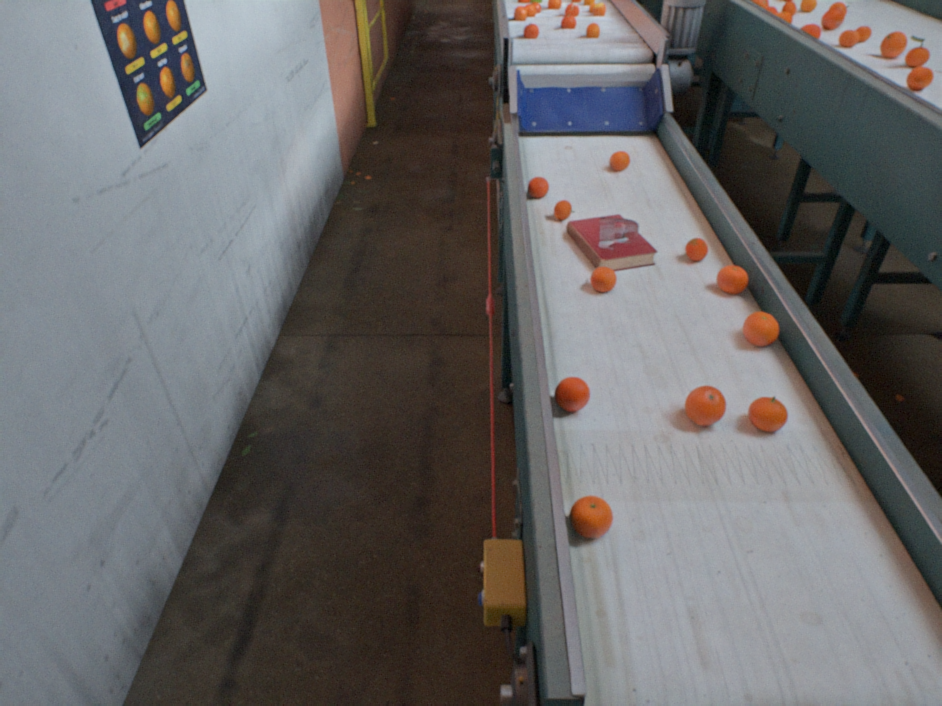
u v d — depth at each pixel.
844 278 3.196
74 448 1.446
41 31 1.339
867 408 0.981
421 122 5.108
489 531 2.039
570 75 2.136
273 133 2.821
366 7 5.076
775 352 1.189
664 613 0.787
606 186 1.780
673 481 0.951
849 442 0.991
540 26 2.476
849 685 0.718
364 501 2.139
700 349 1.199
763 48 1.846
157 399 1.815
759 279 1.313
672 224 1.596
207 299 2.144
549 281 1.394
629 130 2.064
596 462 0.982
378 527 2.057
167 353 1.872
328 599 1.861
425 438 2.365
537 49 2.188
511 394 2.523
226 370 2.303
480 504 2.123
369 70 4.811
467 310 3.017
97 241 1.533
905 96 1.272
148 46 1.757
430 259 3.398
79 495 1.464
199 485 2.083
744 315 1.283
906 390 2.537
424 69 6.340
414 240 3.565
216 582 1.909
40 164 1.335
